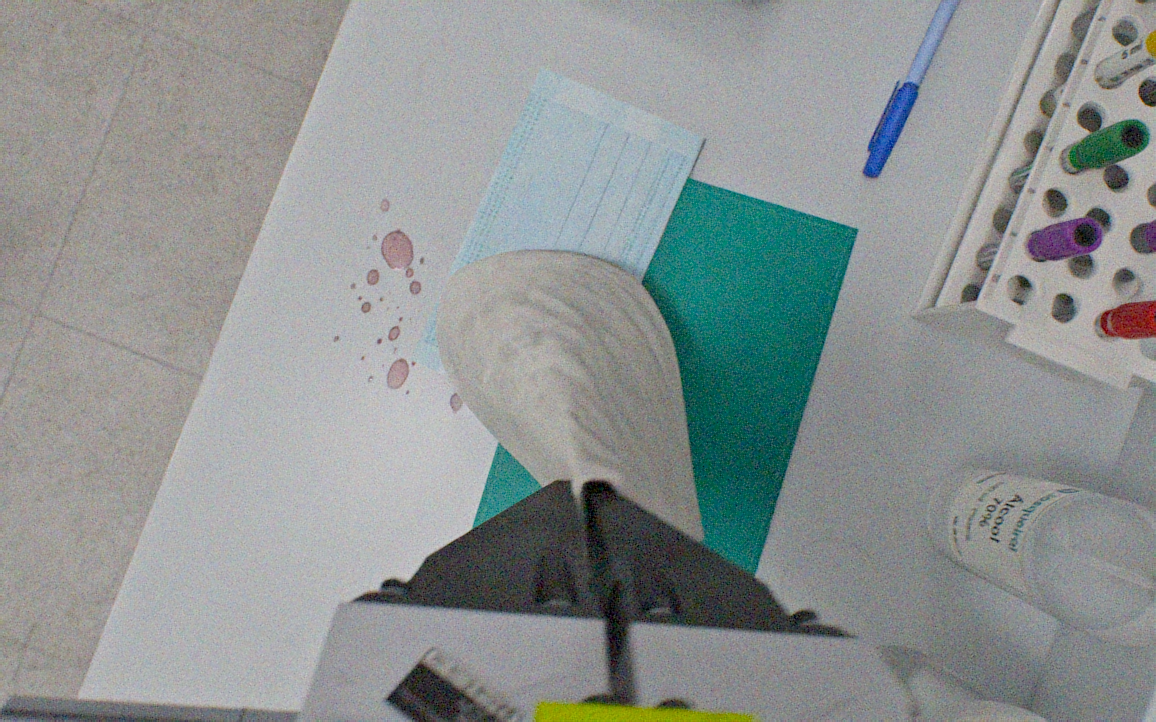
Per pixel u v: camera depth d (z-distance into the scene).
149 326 1.199
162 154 1.206
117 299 1.200
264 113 1.206
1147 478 0.316
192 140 1.206
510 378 0.221
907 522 0.337
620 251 0.334
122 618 0.340
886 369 0.339
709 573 0.124
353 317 0.342
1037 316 0.281
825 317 0.336
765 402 0.335
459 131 0.344
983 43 0.343
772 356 0.335
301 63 1.207
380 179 0.344
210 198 1.203
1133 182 0.283
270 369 0.342
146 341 1.198
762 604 0.115
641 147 0.336
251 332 0.342
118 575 1.189
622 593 0.113
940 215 0.341
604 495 0.158
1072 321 0.282
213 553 0.340
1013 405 0.338
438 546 0.339
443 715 0.084
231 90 1.207
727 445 0.334
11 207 1.206
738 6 0.344
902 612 0.336
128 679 0.339
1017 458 0.338
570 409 0.172
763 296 0.336
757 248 0.337
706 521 0.334
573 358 0.198
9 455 1.196
